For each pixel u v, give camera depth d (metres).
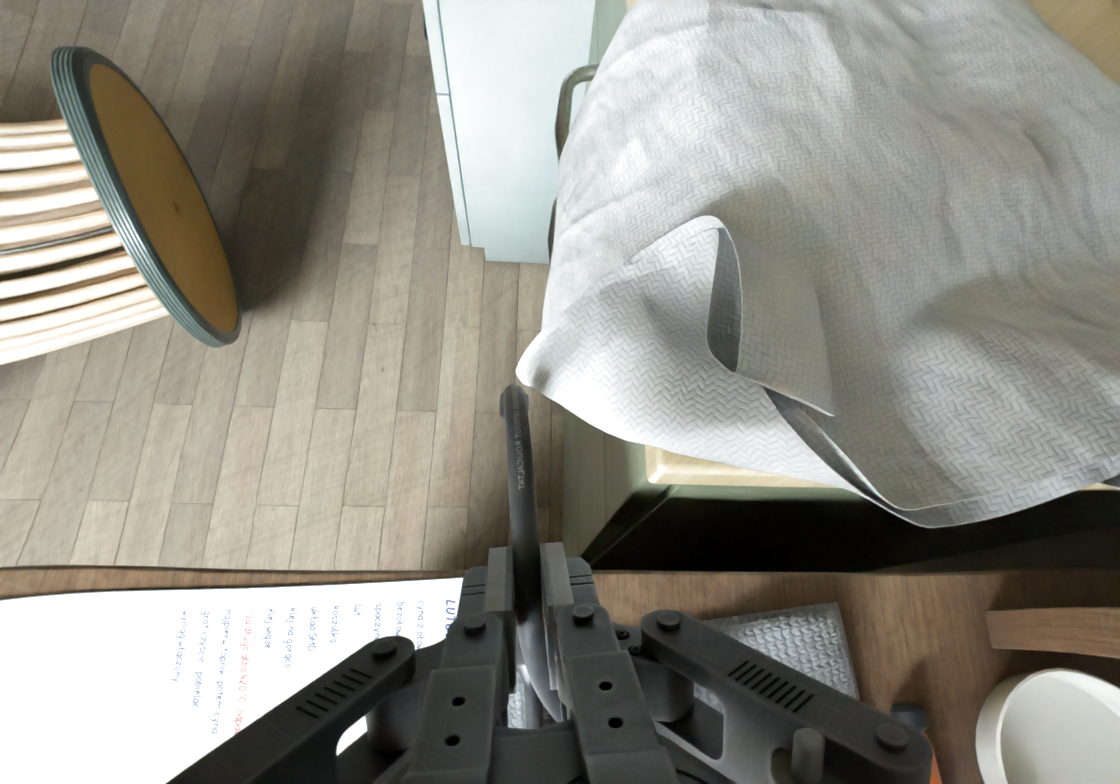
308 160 1.278
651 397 0.236
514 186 1.009
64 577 0.269
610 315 0.256
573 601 0.143
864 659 0.287
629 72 0.331
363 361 1.127
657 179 0.296
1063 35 0.372
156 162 0.926
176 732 0.251
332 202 1.245
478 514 1.044
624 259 0.291
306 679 0.263
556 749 0.099
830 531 0.459
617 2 0.472
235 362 1.105
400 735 0.123
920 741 0.095
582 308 0.264
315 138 1.300
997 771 0.262
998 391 0.233
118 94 0.867
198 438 1.049
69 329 0.883
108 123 0.788
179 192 0.994
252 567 0.982
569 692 0.109
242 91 1.330
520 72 0.804
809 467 0.213
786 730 0.104
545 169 0.972
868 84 0.298
